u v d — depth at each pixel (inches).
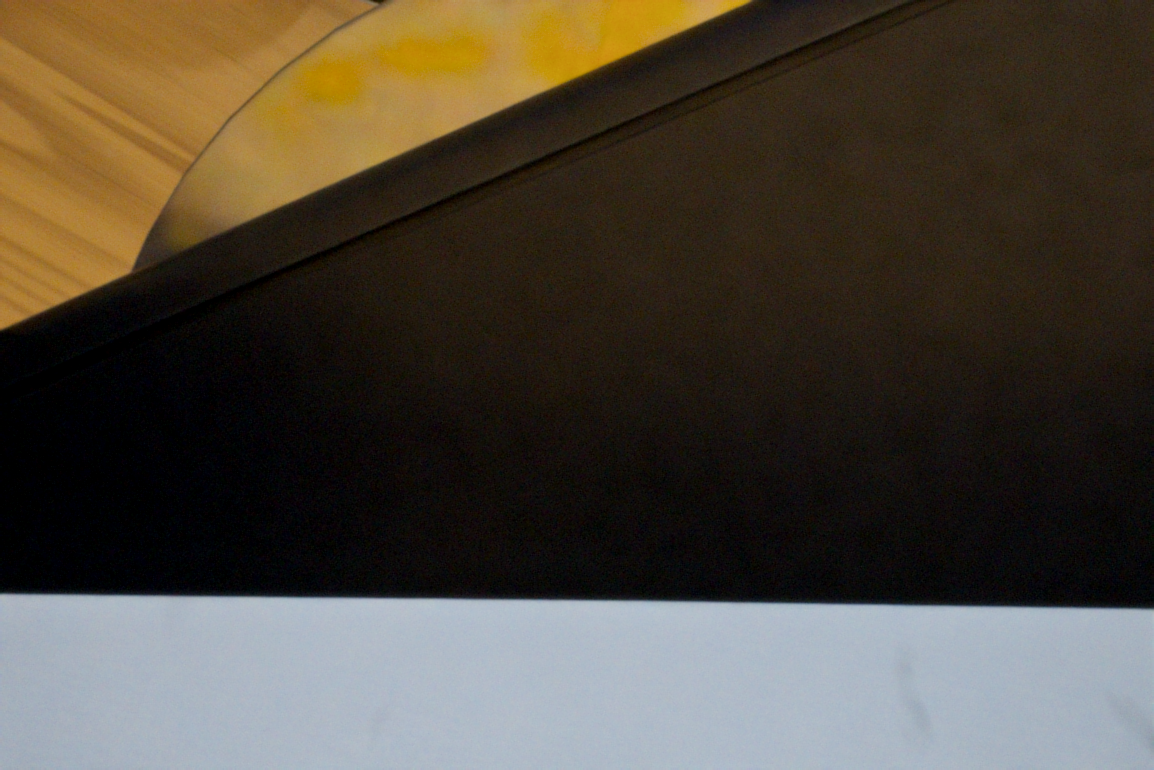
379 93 4.69
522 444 4.49
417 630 2.24
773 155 4.31
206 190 4.82
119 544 4.77
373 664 2.14
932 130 4.21
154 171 18.74
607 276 4.42
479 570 4.53
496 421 4.50
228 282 4.67
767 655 2.17
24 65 18.49
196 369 4.69
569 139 4.43
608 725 1.98
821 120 4.28
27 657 2.16
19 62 18.48
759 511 4.35
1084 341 4.15
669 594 4.41
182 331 4.70
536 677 2.10
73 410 4.78
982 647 2.21
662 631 2.25
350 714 2.00
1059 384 4.17
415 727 1.97
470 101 4.63
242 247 4.66
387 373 4.57
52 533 4.81
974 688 2.09
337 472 4.61
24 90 18.55
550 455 4.47
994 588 4.22
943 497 4.24
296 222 4.62
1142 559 4.14
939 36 4.20
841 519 4.30
